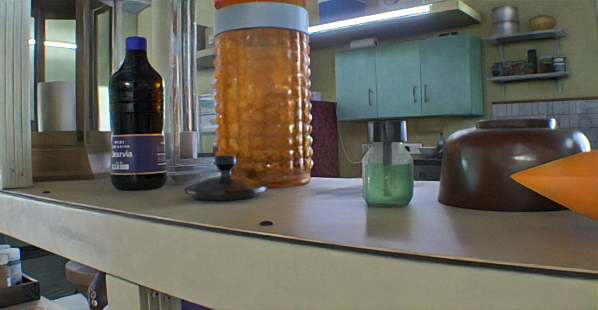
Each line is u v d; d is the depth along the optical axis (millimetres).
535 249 192
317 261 235
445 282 193
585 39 3134
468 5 3679
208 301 289
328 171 4300
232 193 387
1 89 526
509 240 213
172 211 342
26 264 4786
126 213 346
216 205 370
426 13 3346
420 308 200
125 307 352
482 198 303
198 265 293
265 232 258
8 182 531
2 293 1090
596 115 3107
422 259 200
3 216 526
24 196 479
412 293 203
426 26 3744
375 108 3903
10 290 1106
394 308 208
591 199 202
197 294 295
